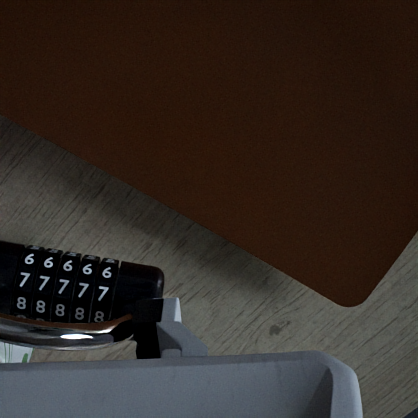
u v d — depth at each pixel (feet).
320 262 1.161
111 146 1.184
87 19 1.098
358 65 0.998
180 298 1.382
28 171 1.358
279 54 1.031
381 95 1.007
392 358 1.296
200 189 1.170
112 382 0.620
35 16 1.120
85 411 0.592
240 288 1.332
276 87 1.055
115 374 0.629
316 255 1.157
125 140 1.172
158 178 1.185
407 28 0.948
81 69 1.139
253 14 1.015
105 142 1.184
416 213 1.069
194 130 1.128
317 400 0.540
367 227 1.107
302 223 1.141
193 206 1.188
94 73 1.136
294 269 1.181
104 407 0.592
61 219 1.384
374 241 1.113
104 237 1.373
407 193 1.060
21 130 1.323
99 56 1.120
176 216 1.306
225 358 0.623
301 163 1.096
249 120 1.092
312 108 1.052
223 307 1.362
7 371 0.661
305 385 0.564
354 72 1.005
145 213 1.323
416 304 1.231
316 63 1.018
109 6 1.077
